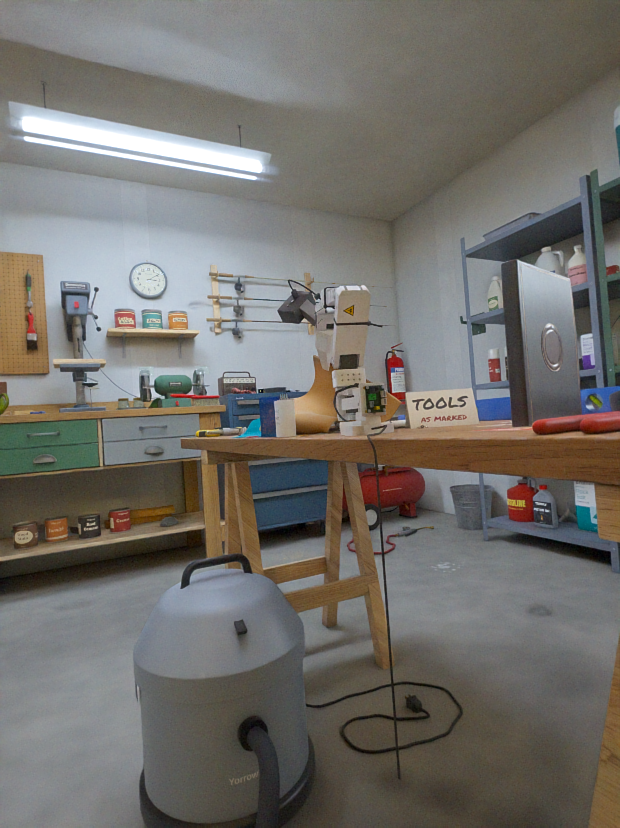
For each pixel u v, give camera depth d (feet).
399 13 6.556
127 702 4.514
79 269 9.872
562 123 8.802
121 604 7.144
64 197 9.819
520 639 5.209
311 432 3.308
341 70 7.549
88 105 7.944
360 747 3.673
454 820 2.957
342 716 4.073
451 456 1.614
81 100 7.815
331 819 3.028
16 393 9.264
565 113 8.741
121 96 7.787
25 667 5.358
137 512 9.445
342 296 2.455
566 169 8.779
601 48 7.466
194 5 6.213
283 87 7.839
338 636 5.586
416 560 8.297
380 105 8.461
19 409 9.207
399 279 13.273
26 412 8.609
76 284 8.628
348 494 5.217
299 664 3.132
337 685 4.555
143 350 10.341
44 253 9.604
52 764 3.723
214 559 3.249
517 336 1.970
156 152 7.931
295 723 3.002
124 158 9.536
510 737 3.668
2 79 7.247
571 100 8.627
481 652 4.987
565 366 2.224
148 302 10.440
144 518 9.510
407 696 4.297
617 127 6.927
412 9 6.506
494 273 10.356
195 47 6.895
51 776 3.591
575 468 1.219
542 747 3.536
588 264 7.162
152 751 2.862
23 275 9.352
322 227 12.478
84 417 7.967
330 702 4.250
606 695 4.109
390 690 4.410
